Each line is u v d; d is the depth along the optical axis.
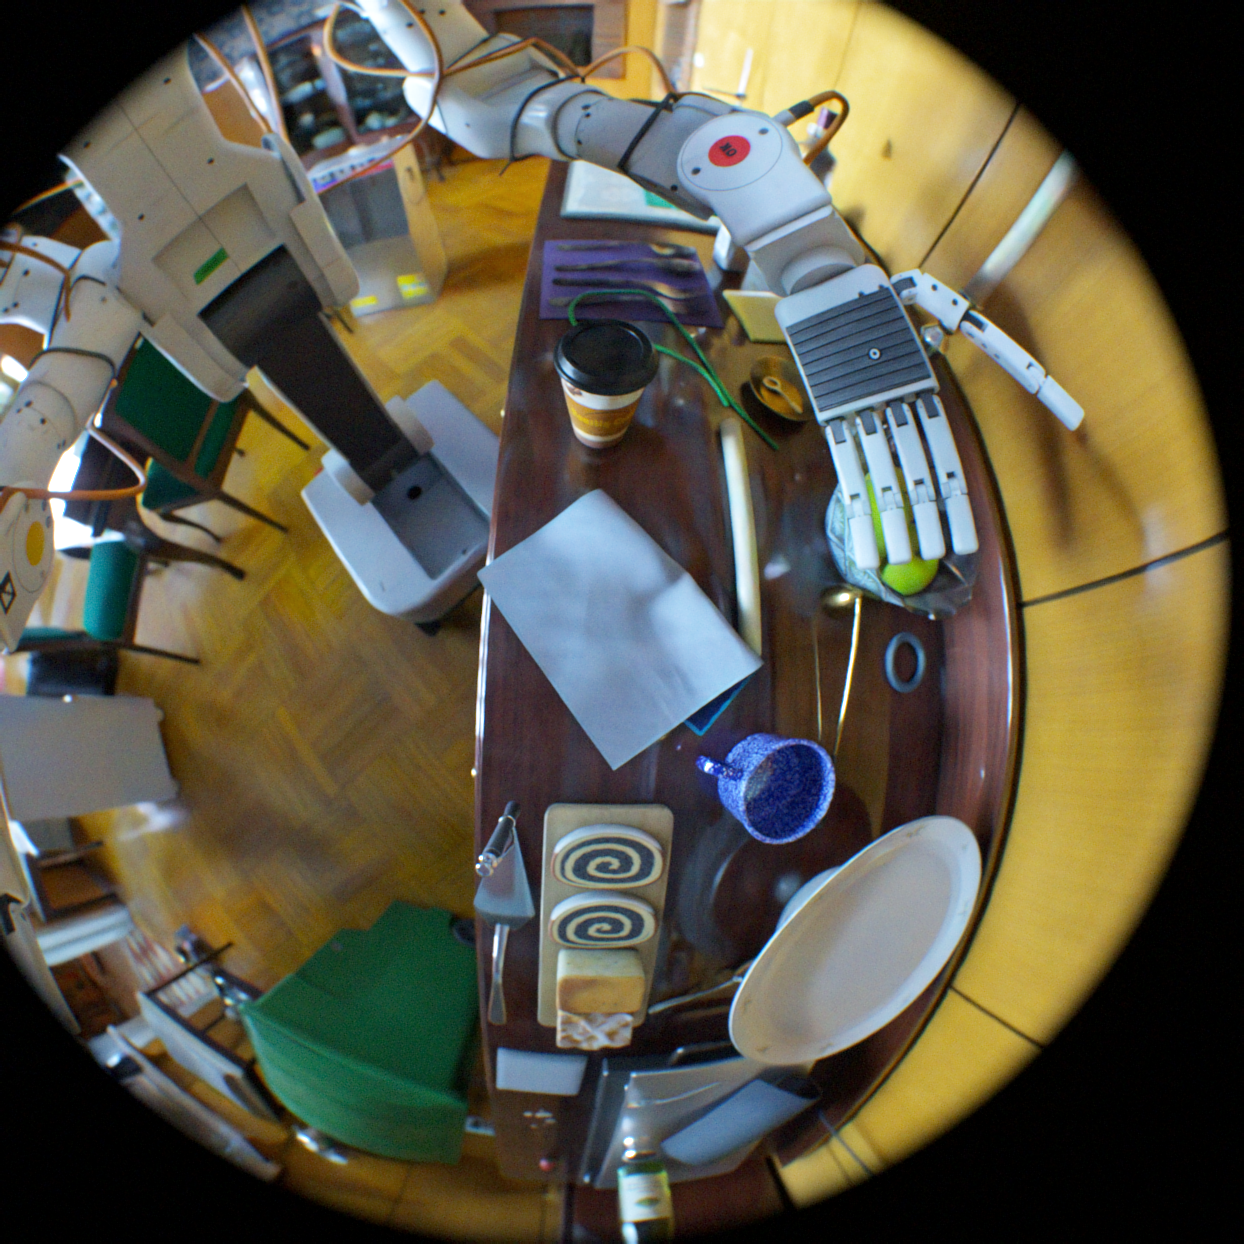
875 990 0.172
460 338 1.528
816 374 0.180
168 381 0.636
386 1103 0.250
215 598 1.313
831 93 0.064
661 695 0.334
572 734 0.333
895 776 0.306
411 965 0.722
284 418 1.487
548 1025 0.249
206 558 1.114
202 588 1.326
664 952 0.280
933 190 0.189
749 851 0.302
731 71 0.455
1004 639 0.238
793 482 0.377
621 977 0.226
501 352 1.498
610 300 0.424
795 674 0.336
